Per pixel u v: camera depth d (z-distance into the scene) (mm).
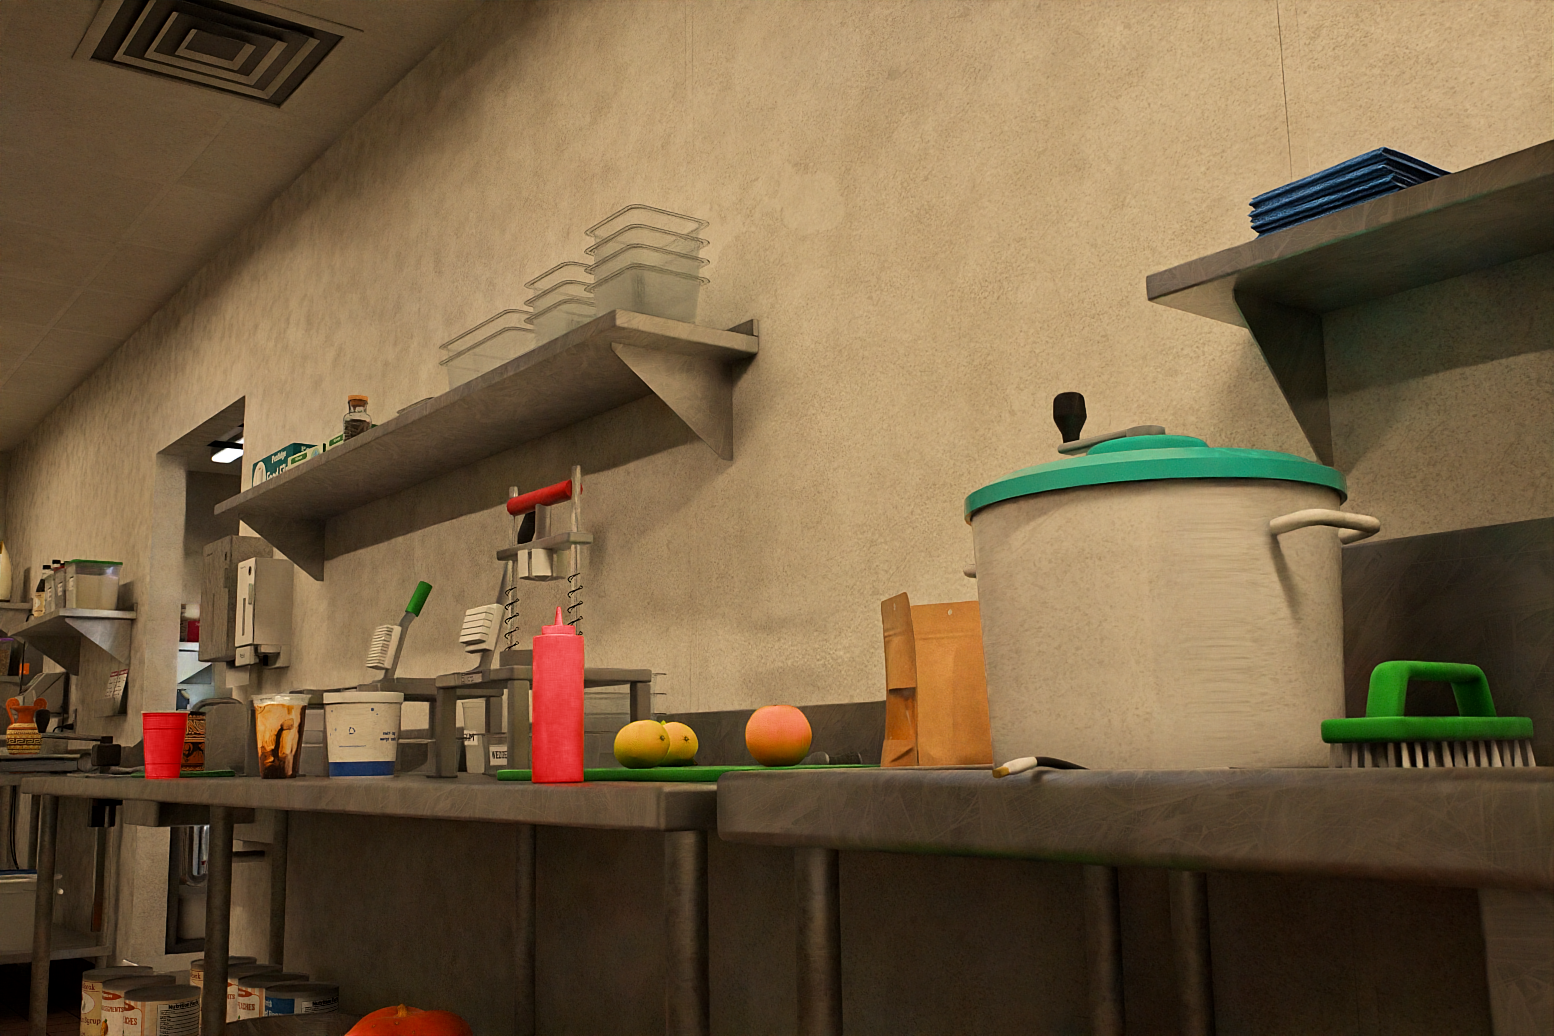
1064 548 1194
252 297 4713
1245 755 1137
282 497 3622
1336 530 1228
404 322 3653
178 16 3460
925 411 2068
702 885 1313
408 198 3704
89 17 3459
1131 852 904
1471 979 1379
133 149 4210
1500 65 1432
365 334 3865
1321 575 1194
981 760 1661
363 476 3375
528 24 3224
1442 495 1444
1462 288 1445
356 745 2143
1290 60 1629
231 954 4326
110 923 5510
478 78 3417
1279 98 1636
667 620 2562
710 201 2565
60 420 7110
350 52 3662
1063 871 1793
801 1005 1226
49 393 6945
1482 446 1415
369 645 3657
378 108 3934
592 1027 2648
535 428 2917
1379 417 1506
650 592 2614
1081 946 1761
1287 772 828
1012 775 994
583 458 2854
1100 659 1168
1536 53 1404
